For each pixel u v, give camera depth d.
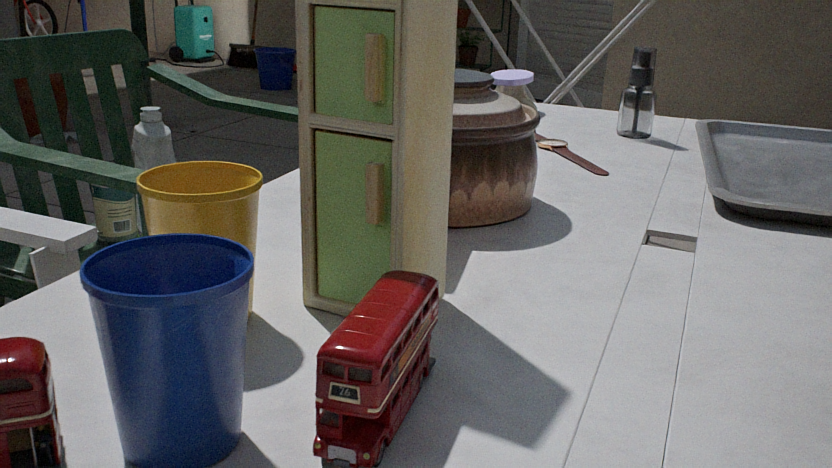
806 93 3.459
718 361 0.483
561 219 0.731
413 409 0.419
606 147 1.014
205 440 0.358
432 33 0.462
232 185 0.515
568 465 0.379
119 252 0.372
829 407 0.438
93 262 0.356
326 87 0.474
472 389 0.441
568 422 0.414
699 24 3.531
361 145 0.475
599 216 0.744
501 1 5.621
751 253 0.666
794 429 0.416
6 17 4.155
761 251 0.671
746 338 0.515
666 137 1.086
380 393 0.352
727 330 0.525
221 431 0.363
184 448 0.354
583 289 0.579
